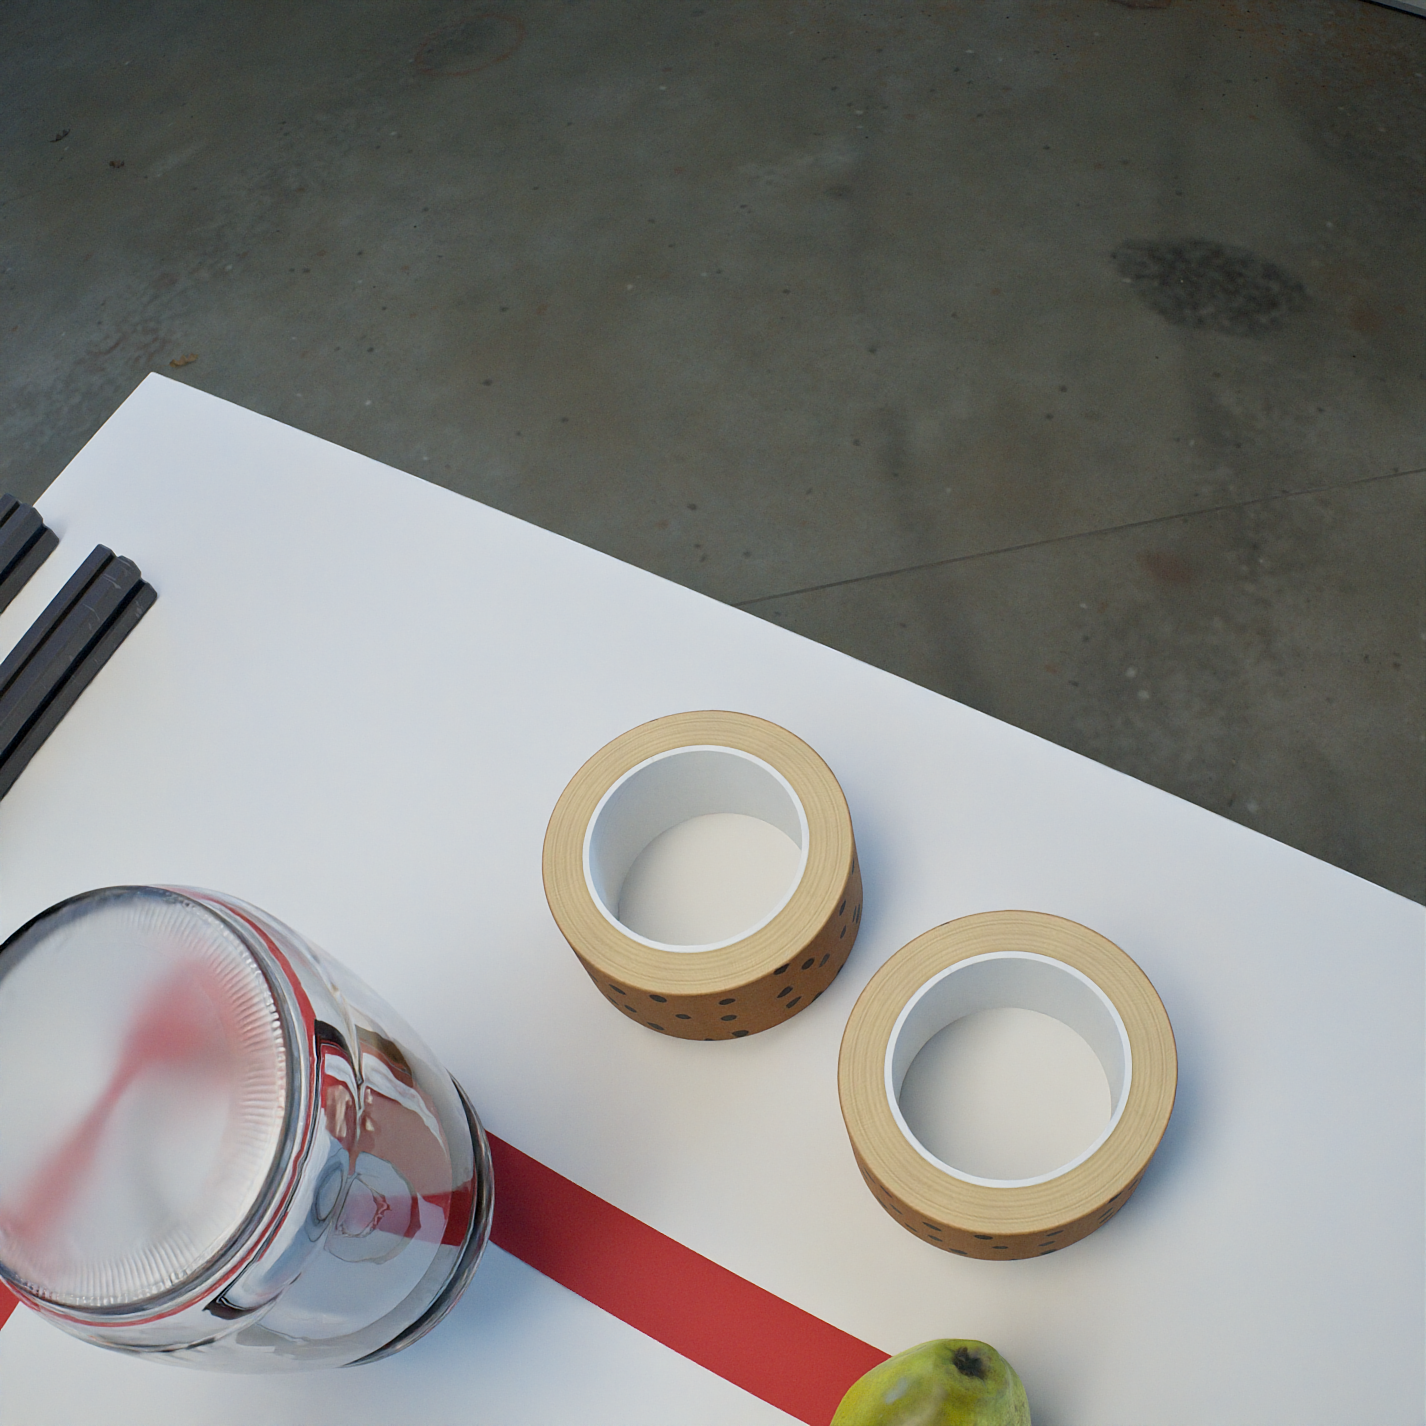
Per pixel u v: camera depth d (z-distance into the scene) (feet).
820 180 6.371
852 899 1.722
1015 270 5.890
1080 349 5.607
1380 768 4.484
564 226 6.478
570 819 1.764
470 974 1.857
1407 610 4.767
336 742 2.078
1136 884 1.775
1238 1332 1.468
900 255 6.034
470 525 2.247
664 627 2.089
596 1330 1.593
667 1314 1.591
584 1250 1.646
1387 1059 1.598
